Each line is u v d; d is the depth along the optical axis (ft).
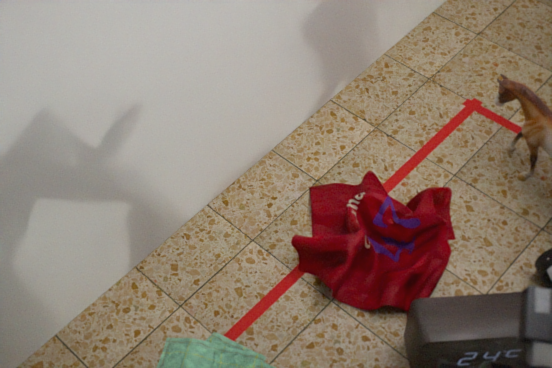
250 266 3.693
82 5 2.659
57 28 2.629
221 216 3.886
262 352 3.414
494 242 3.689
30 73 2.643
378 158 4.053
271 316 3.521
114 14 2.791
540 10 4.685
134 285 3.669
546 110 3.600
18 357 3.414
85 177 3.130
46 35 2.610
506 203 3.824
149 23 2.948
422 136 4.127
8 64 2.554
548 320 2.097
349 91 4.367
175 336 3.489
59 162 2.973
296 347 3.419
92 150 3.078
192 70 3.288
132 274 3.707
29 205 2.971
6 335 3.273
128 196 3.408
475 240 3.703
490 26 4.625
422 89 4.340
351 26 4.093
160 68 3.129
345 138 4.153
